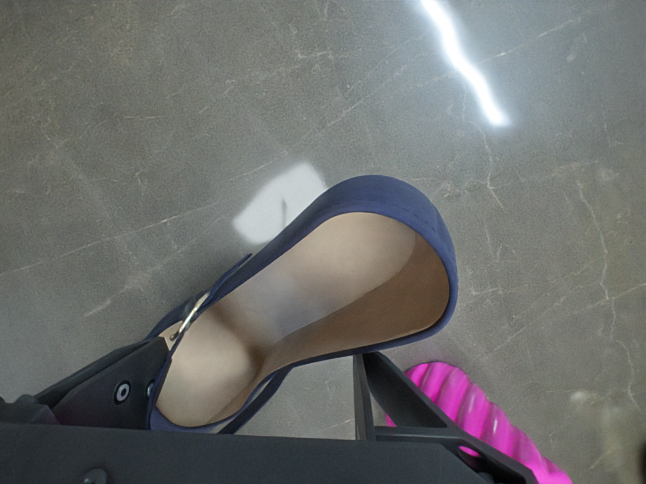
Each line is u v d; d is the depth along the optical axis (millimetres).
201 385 192
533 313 205
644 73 193
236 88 181
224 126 183
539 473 118
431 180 193
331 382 203
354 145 188
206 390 192
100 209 184
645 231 204
